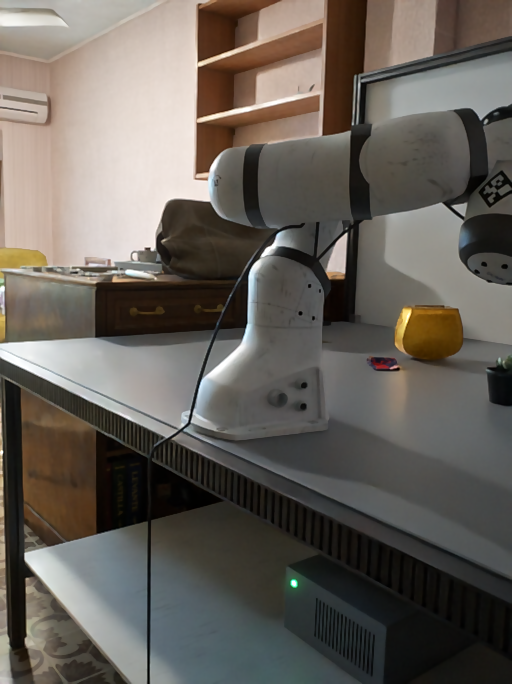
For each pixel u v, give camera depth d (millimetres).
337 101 2900
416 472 755
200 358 1467
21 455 1607
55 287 2032
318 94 2879
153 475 2371
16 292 2319
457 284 1950
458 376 1344
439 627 1262
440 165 697
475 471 765
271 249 952
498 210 689
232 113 3370
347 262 2259
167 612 1434
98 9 4497
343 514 638
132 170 4754
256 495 727
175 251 2052
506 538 588
